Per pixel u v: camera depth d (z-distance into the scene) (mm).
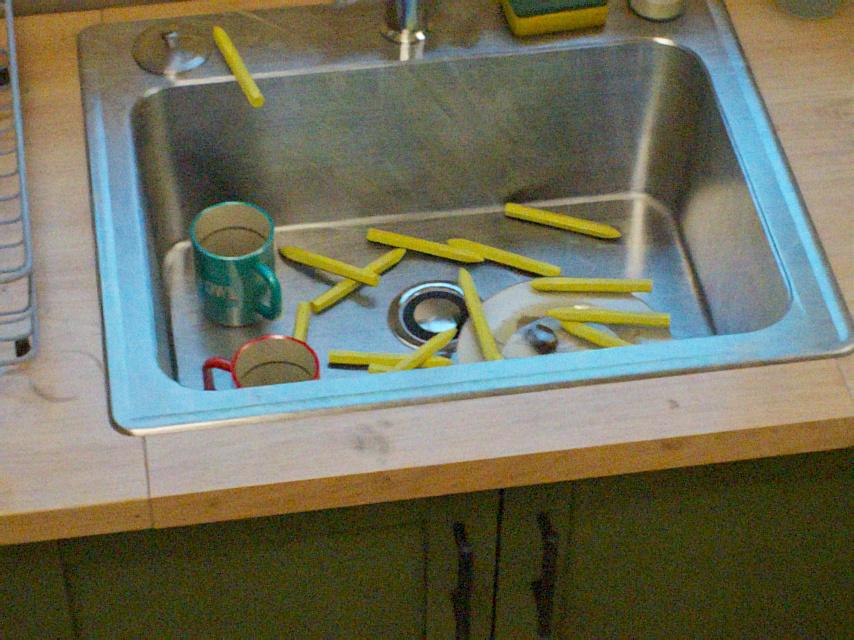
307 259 2184
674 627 2060
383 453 1785
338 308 2159
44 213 1969
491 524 1888
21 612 1869
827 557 2019
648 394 1834
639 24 2163
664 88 2182
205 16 2156
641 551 1965
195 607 1917
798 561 2016
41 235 1949
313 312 2154
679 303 2172
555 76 2159
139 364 1843
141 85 2087
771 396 1835
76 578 1861
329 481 1772
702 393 1836
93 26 2143
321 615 1956
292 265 2198
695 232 2185
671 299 2175
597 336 2110
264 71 2104
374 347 2124
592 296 2154
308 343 2126
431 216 2249
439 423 1808
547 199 2264
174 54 2106
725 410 1824
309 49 2127
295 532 1852
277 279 2074
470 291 2127
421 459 1782
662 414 1819
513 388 1831
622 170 2255
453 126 2180
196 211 2199
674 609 2039
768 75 2117
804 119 2075
